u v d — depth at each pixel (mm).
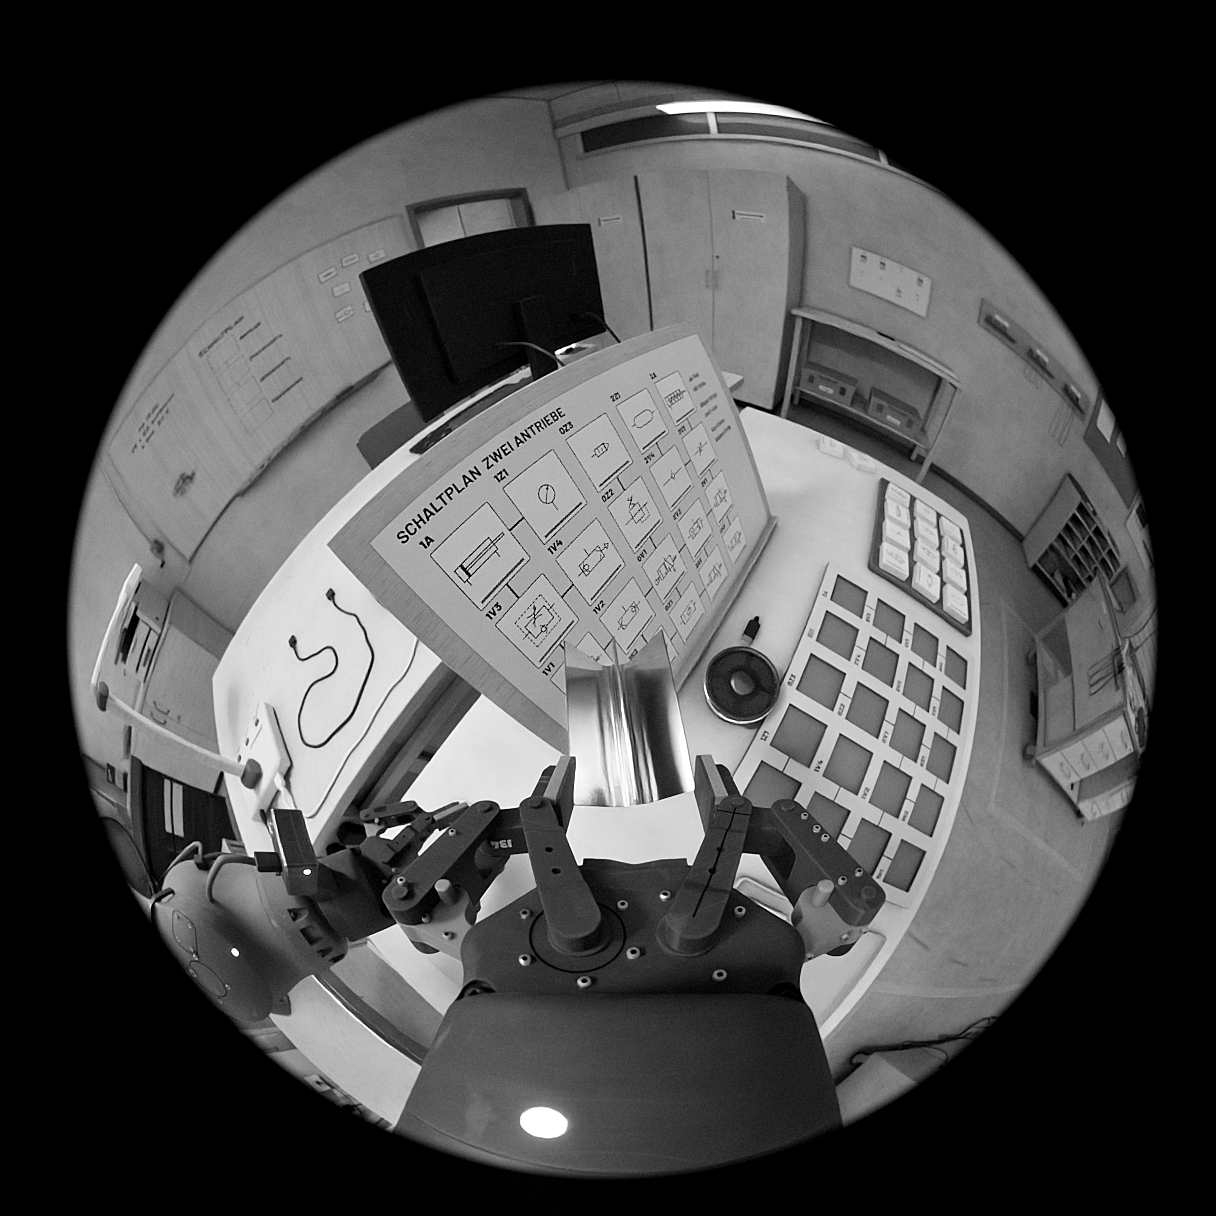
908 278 637
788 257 912
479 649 219
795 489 530
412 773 679
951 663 328
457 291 314
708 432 341
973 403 991
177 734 682
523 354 520
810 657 371
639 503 291
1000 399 754
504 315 410
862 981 159
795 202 552
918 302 743
